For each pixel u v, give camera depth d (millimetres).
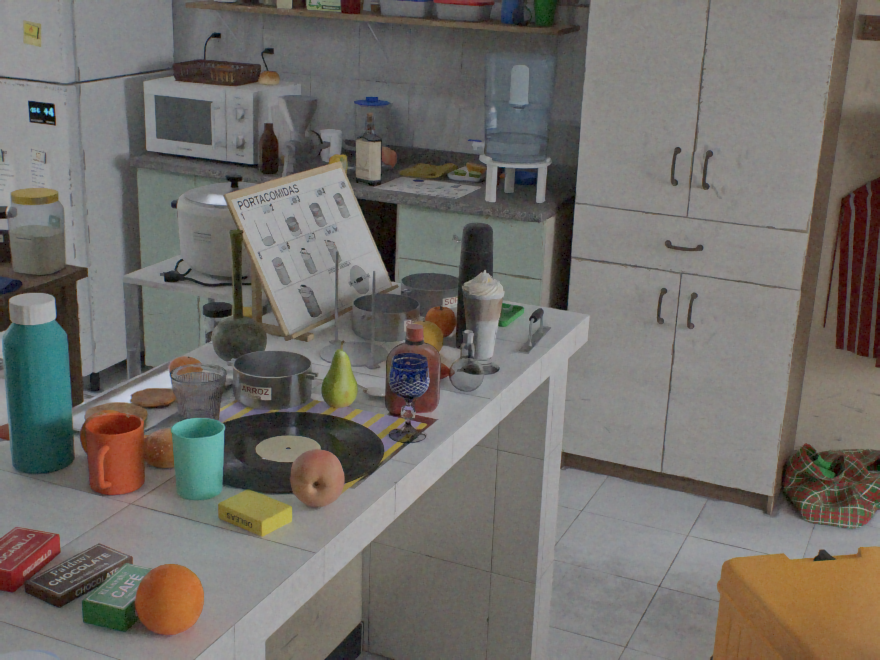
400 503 1840
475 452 2706
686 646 3070
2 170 4300
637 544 3565
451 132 4285
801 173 3435
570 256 4035
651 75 3534
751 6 3368
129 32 4329
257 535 1646
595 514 3736
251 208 2394
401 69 4298
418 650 2926
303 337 2396
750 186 3504
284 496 1759
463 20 4015
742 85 3436
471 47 4166
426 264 3946
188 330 4430
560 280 3977
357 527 1712
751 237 3544
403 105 4333
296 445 1919
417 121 4327
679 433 3807
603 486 3924
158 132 4320
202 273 2742
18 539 1558
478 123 4233
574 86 4054
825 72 3335
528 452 2650
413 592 2885
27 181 4268
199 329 4411
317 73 4441
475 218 3827
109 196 4373
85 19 4113
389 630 2946
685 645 3075
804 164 3425
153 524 1666
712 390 3723
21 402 1763
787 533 3665
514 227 3780
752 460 3732
